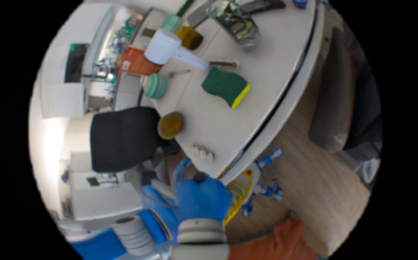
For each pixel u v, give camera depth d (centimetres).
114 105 121.0
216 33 26.6
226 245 6.6
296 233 30.7
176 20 34.9
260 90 20.3
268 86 19.1
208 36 28.3
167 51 17.3
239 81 20.6
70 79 53.9
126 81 115.4
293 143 68.9
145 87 41.8
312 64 13.6
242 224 93.2
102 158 50.0
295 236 28.8
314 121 44.4
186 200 11.5
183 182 13.6
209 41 28.2
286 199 67.7
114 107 122.6
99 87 137.6
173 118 31.4
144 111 84.8
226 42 24.4
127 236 13.7
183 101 35.8
